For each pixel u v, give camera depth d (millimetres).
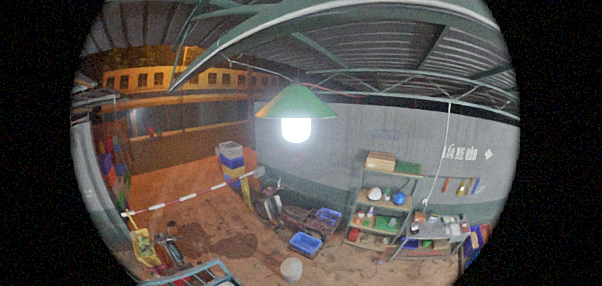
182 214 2413
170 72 10456
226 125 15083
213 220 2567
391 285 772
